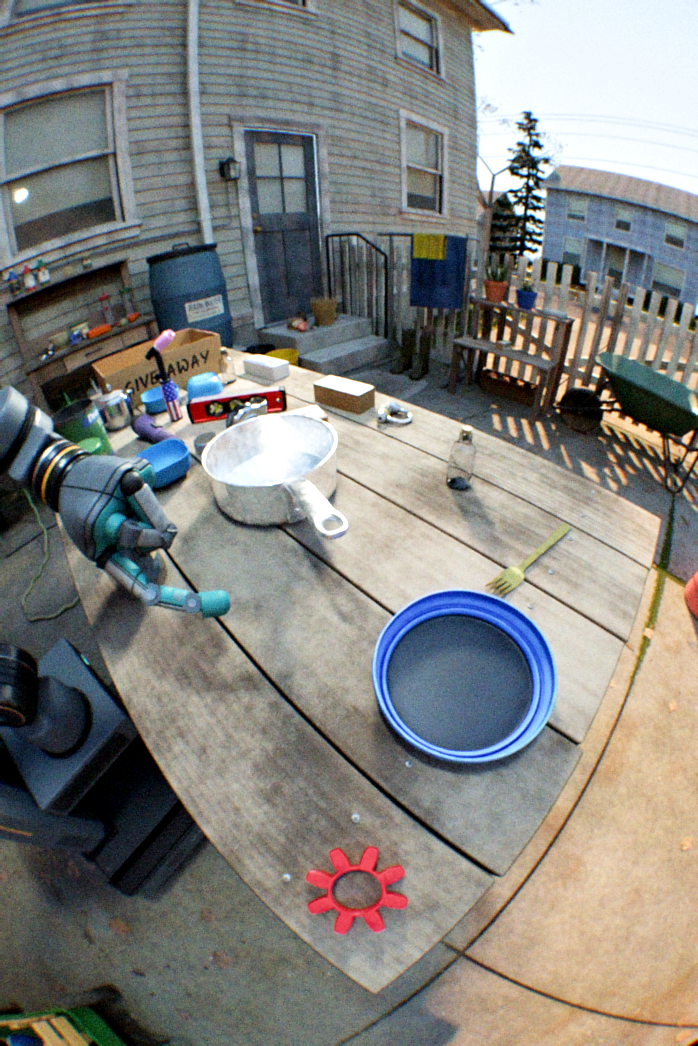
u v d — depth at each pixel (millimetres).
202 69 1244
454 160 3531
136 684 329
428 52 2110
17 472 218
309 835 229
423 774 266
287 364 928
